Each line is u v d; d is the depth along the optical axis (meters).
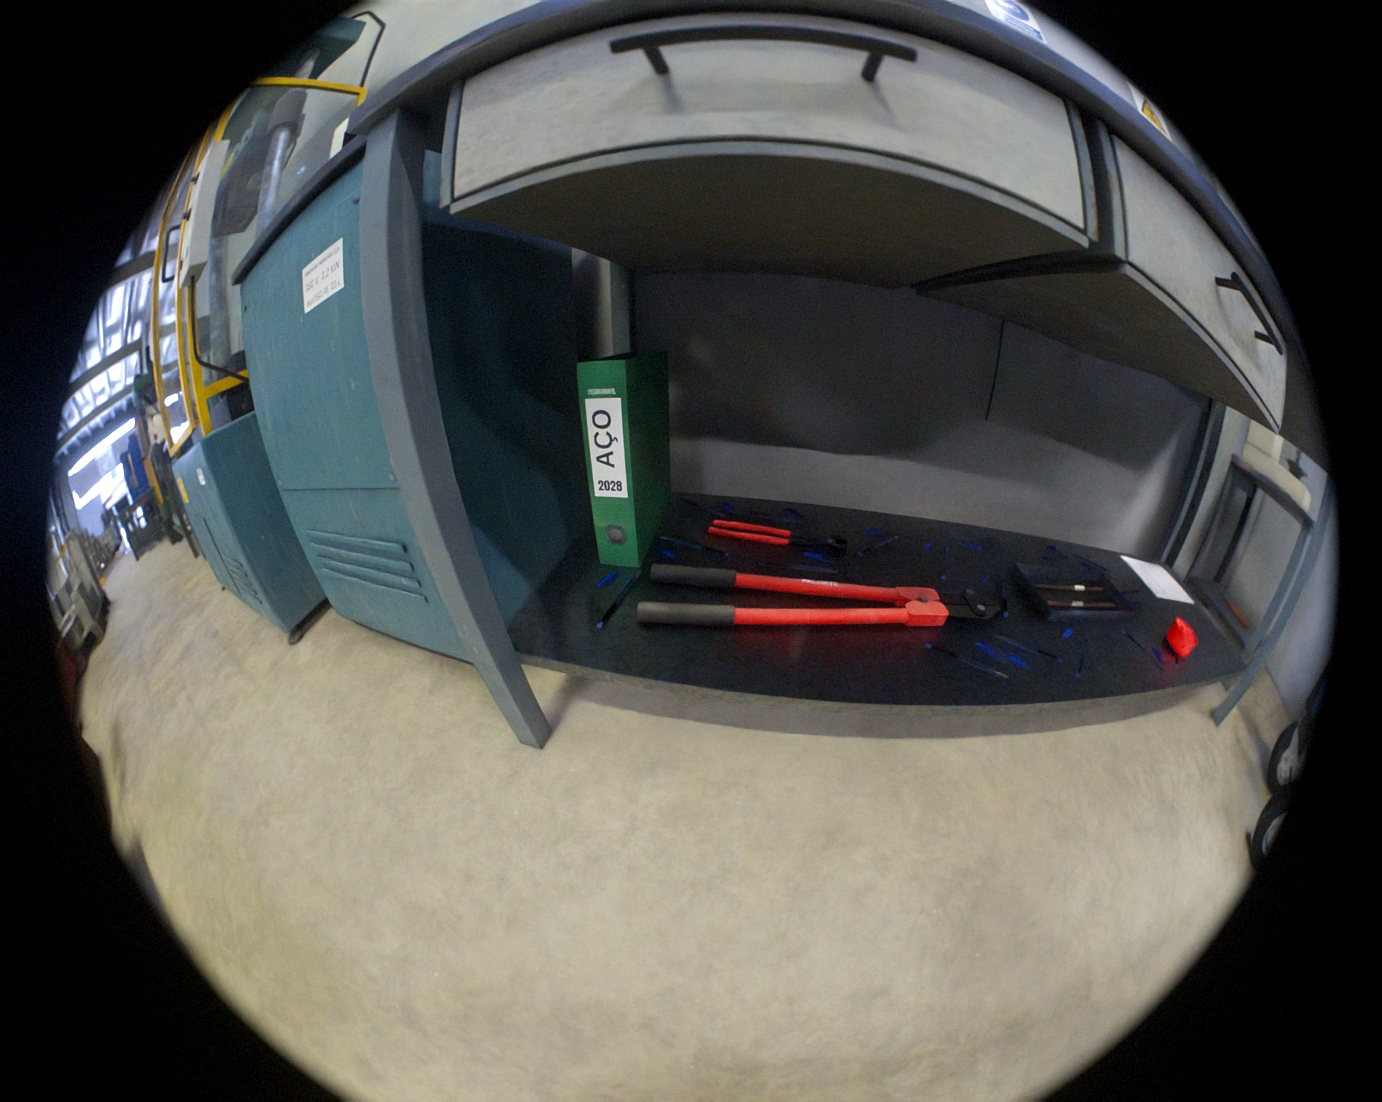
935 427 0.812
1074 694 0.369
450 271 0.368
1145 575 0.605
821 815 0.466
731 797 0.501
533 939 0.299
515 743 0.562
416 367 0.257
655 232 0.318
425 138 0.142
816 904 0.352
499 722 0.594
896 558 0.688
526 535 0.702
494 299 0.476
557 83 0.109
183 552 1.085
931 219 0.182
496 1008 0.198
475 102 0.111
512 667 0.473
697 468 1.006
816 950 0.295
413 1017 0.138
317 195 0.189
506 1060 0.130
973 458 0.825
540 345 0.637
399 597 0.584
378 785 0.440
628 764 0.547
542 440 0.713
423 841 0.384
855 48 0.059
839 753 0.554
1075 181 0.074
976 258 0.233
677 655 0.491
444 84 0.092
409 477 0.298
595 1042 0.184
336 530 0.530
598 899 0.362
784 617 0.519
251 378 0.365
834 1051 0.160
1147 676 0.347
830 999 0.231
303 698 0.543
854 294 0.690
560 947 0.296
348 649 0.692
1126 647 0.417
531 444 0.676
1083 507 0.788
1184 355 0.131
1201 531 0.526
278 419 0.408
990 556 0.695
